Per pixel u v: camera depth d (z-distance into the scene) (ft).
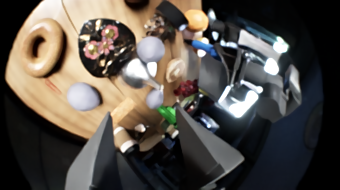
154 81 0.687
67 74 0.423
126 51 0.492
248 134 5.106
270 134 4.142
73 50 0.378
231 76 0.649
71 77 0.456
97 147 0.167
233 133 12.915
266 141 4.189
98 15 0.356
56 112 0.446
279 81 0.355
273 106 0.326
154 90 1.034
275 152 2.490
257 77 0.503
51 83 0.343
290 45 1.551
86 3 0.243
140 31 0.629
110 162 0.210
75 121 0.624
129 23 0.532
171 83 1.351
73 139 2.799
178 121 0.326
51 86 0.353
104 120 0.242
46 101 0.347
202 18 0.631
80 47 0.303
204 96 8.632
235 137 12.303
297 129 1.353
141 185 4.294
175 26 0.558
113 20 0.333
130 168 5.231
